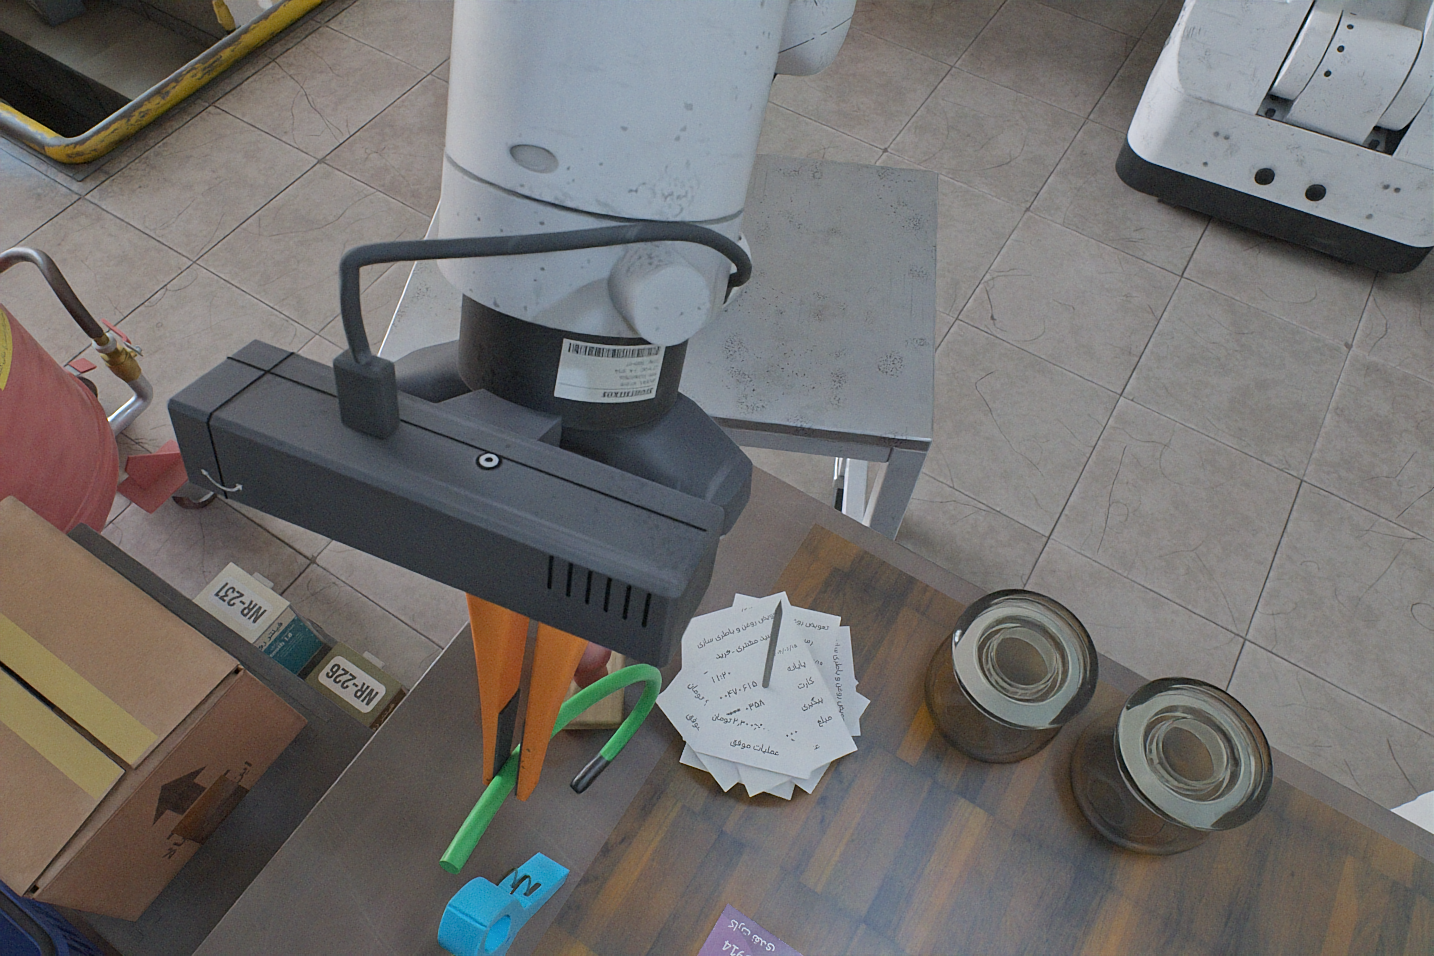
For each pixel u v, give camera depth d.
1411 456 1.437
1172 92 1.503
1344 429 1.461
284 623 0.949
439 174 1.716
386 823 0.469
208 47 3.402
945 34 1.950
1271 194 1.551
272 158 1.731
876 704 0.502
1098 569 1.332
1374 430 1.461
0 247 1.609
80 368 1.389
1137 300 1.589
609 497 0.207
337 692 0.917
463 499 0.200
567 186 0.205
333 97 1.819
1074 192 1.719
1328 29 1.374
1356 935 0.448
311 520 0.217
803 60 0.558
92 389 1.417
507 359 0.236
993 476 1.408
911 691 0.506
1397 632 1.290
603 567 0.192
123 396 1.456
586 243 0.197
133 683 0.648
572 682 0.490
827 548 0.549
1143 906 0.454
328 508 0.212
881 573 0.541
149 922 0.696
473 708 0.499
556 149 0.201
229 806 0.728
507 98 0.200
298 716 0.755
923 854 0.464
